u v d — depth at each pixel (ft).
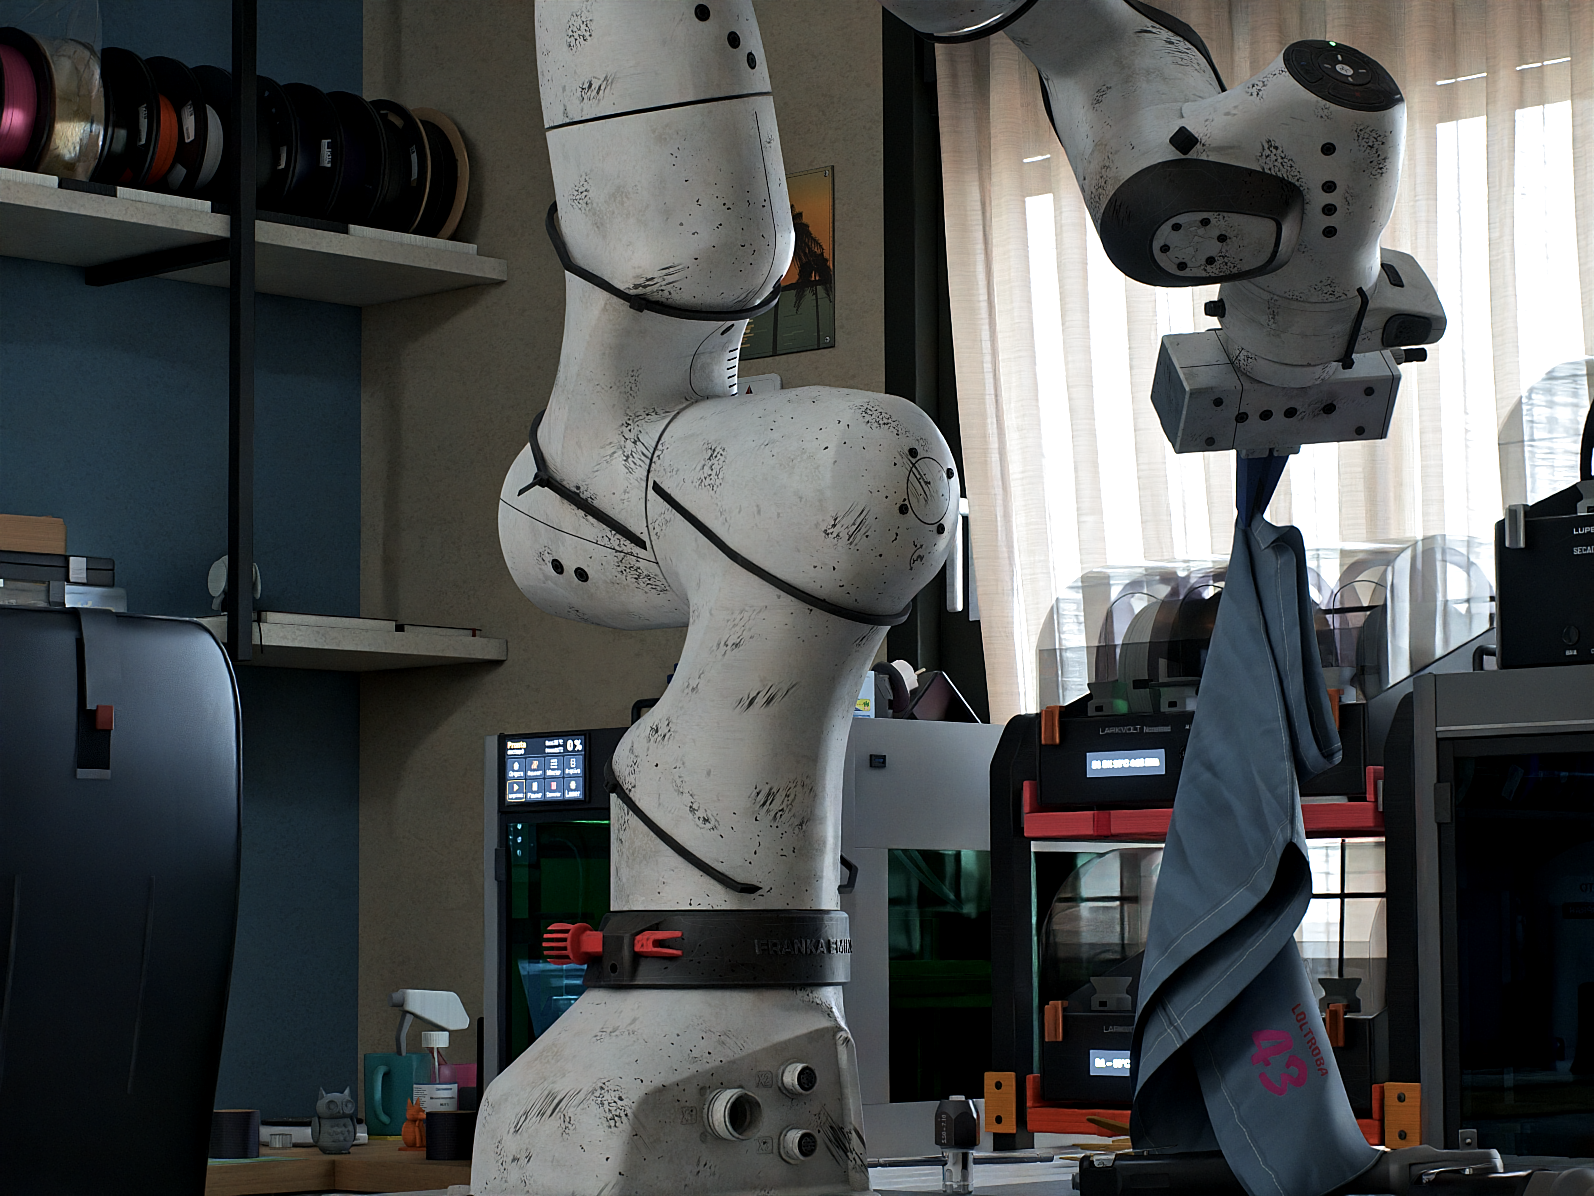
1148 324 13.298
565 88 5.997
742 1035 5.864
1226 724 7.706
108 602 15.710
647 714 6.043
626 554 6.087
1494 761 10.638
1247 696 7.677
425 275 15.961
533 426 6.265
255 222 15.167
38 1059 10.978
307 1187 13.556
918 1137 11.884
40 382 15.543
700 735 5.962
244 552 14.925
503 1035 12.621
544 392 15.902
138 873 11.185
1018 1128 11.632
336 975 16.423
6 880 10.864
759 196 6.014
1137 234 7.057
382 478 16.593
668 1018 5.848
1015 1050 11.646
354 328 16.723
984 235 14.361
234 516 14.936
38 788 10.932
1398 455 12.735
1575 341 12.303
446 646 15.727
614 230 5.983
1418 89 12.652
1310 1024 7.669
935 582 14.408
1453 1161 7.549
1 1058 10.886
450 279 16.061
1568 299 12.296
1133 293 13.304
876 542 5.855
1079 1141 12.422
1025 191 13.775
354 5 16.841
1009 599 13.903
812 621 5.920
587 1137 5.716
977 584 13.779
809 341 14.838
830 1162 5.935
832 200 14.800
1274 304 7.276
